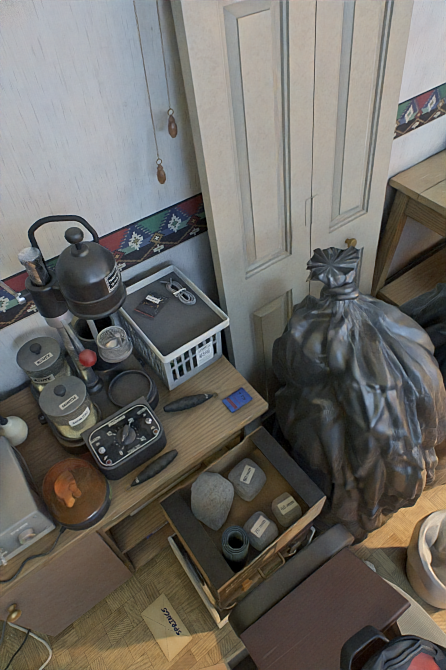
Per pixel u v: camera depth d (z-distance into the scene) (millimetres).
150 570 1520
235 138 951
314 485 1152
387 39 1045
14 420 1026
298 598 699
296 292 1345
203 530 1091
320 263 1003
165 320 1086
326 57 964
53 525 919
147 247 1149
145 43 835
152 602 1461
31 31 719
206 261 1324
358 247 1416
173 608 1446
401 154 1606
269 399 1588
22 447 1055
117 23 786
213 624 1418
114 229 1051
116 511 957
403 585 1470
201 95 840
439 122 1626
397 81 1131
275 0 847
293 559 882
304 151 1067
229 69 862
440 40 1344
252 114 930
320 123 1051
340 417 1103
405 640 593
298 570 868
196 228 1213
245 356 1361
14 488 869
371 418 980
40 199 898
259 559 1080
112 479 991
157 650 1381
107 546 1185
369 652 632
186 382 1154
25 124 797
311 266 989
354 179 1233
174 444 1046
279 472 1177
